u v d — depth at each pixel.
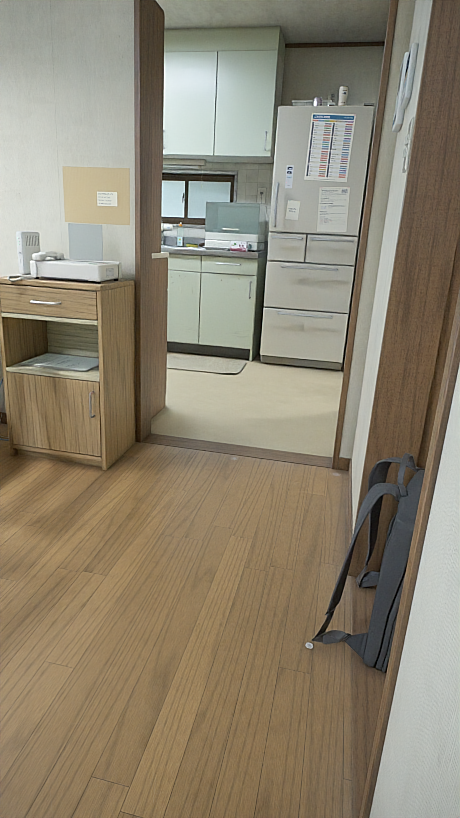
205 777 0.960
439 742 0.438
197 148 4.037
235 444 2.507
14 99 2.123
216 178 4.492
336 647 1.284
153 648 1.251
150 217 2.253
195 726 1.058
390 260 1.493
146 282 2.296
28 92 2.103
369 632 1.188
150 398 2.526
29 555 1.579
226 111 3.912
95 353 2.368
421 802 0.472
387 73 1.804
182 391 3.307
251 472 2.217
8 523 1.742
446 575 0.479
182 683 1.158
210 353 4.316
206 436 2.587
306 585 1.509
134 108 2.023
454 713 0.407
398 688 0.638
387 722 0.679
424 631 0.539
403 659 0.629
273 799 0.928
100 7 1.950
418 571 0.603
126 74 2.000
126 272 2.238
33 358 2.288
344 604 1.438
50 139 2.140
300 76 4.059
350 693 1.155
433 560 0.536
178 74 3.910
